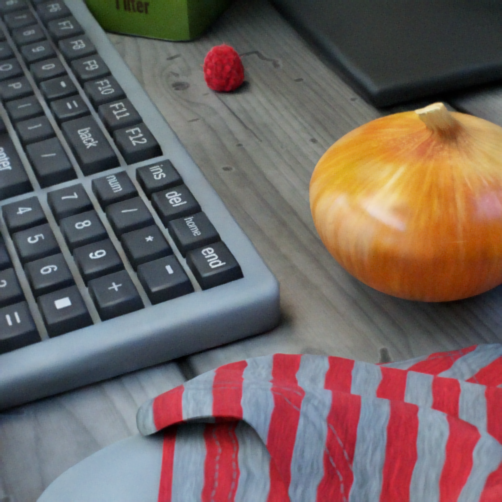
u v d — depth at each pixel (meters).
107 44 0.557
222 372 0.335
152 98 0.549
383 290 0.388
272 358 0.355
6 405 0.369
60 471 0.349
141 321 0.381
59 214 0.429
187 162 0.461
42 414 0.371
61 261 0.403
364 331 0.399
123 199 0.437
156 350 0.382
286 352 0.391
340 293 0.417
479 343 0.391
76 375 0.374
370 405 0.313
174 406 0.308
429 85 0.525
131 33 0.606
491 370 0.376
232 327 0.390
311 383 0.347
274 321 0.397
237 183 0.483
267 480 0.296
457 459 0.300
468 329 0.398
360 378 0.356
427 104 0.535
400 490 0.302
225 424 0.311
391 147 0.388
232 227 0.421
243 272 0.398
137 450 0.307
